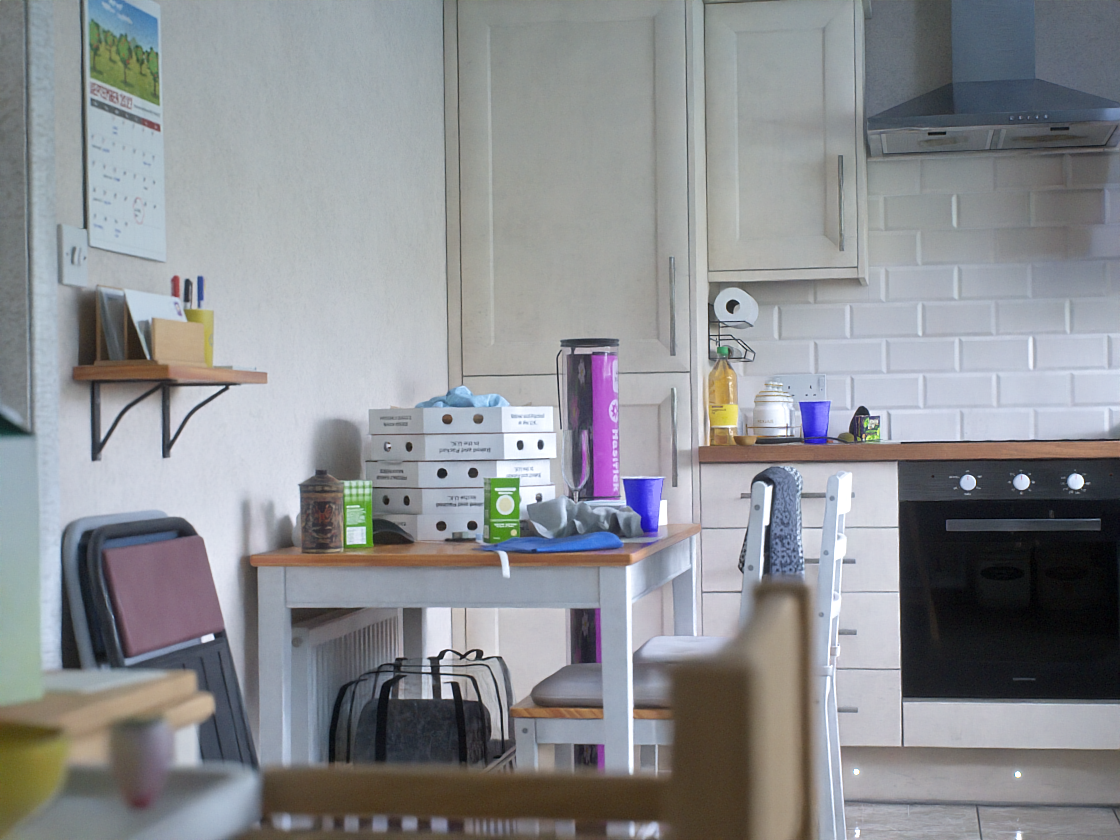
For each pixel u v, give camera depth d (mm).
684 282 5074
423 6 4994
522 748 3664
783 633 887
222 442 3517
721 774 658
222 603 3505
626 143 5108
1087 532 4891
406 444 4136
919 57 5548
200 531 3404
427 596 3543
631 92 5106
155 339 2899
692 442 5069
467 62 5178
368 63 4487
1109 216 5446
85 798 1075
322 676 3838
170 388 3277
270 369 3781
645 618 5096
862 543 4991
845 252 5257
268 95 3793
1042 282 5477
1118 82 5450
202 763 3006
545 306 5146
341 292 4252
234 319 3587
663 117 5084
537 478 4079
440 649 5071
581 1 5124
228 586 3536
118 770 1029
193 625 3076
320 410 4091
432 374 5030
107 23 3027
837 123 5262
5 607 1477
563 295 5137
